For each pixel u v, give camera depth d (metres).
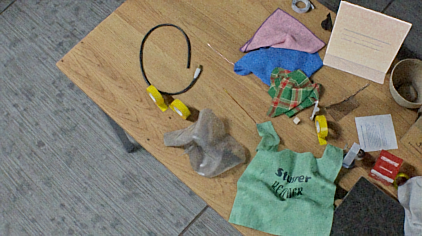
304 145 1.549
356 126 1.565
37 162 2.517
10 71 2.736
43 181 2.476
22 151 2.544
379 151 1.530
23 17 2.878
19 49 2.790
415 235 1.354
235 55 1.680
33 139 2.568
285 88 1.602
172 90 1.639
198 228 2.358
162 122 1.598
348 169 1.512
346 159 1.475
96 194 2.441
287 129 1.571
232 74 1.653
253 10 1.747
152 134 1.583
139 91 1.643
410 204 1.412
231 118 1.593
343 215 1.403
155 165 2.488
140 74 1.667
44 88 2.682
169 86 1.645
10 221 2.399
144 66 1.678
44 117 2.614
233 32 1.715
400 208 1.401
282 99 1.595
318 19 1.724
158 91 1.632
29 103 2.651
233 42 1.700
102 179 2.470
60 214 2.407
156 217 2.386
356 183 1.437
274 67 1.630
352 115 1.580
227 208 1.483
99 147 2.536
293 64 1.634
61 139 2.561
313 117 1.583
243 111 1.601
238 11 1.748
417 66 1.555
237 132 1.574
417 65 1.551
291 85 1.594
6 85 2.702
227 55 1.681
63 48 2.775
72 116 2.609
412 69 1.574
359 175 1.503
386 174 1.433
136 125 1.597
